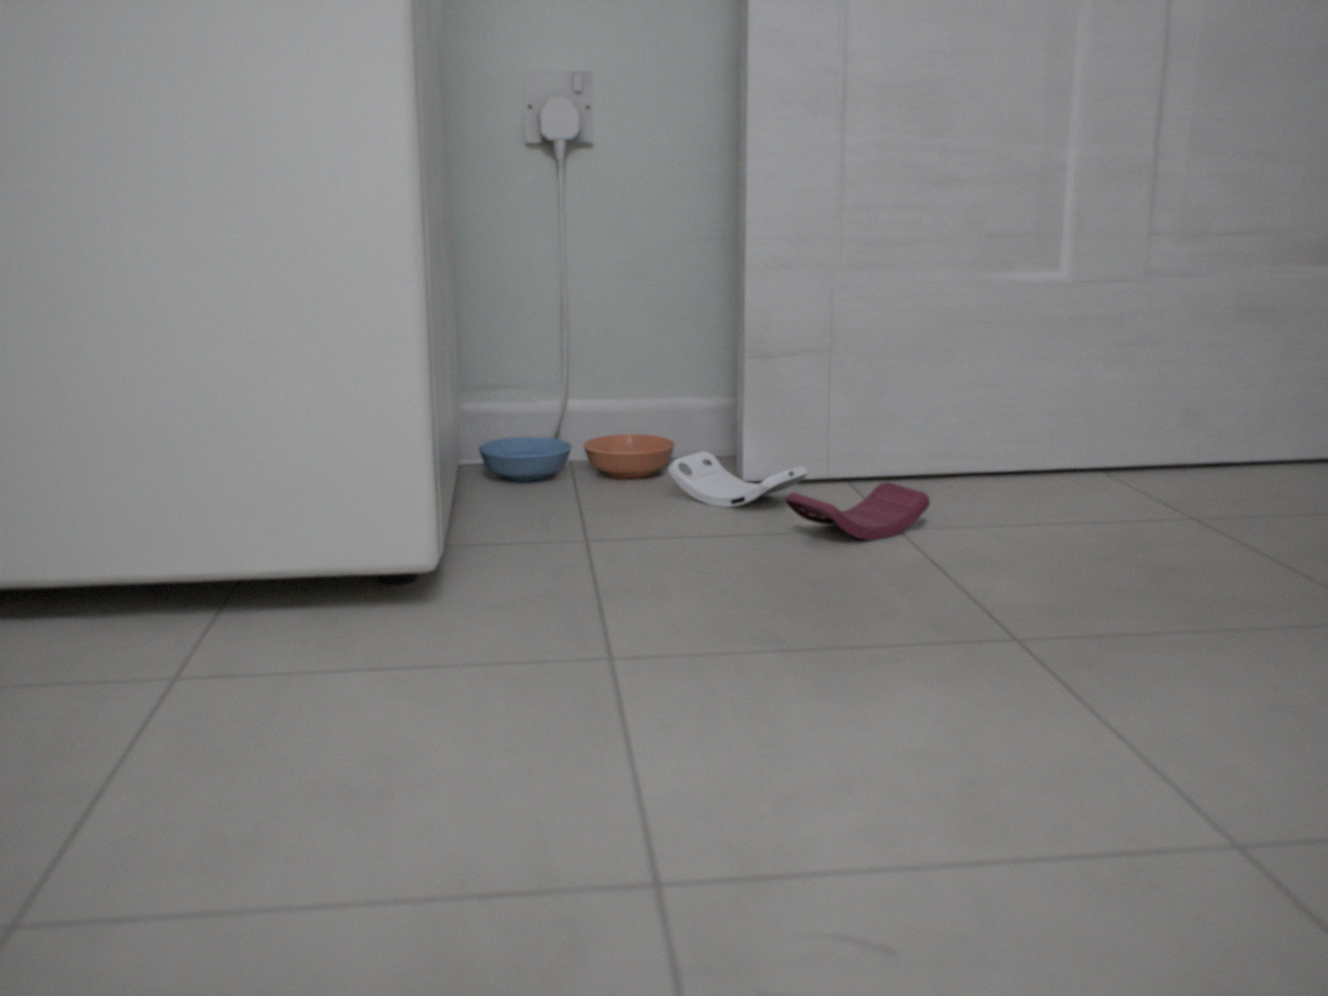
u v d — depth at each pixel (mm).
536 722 903
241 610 1134
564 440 1703
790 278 1504
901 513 1367
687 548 1313
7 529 1066
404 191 1037
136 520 1076
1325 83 1546
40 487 1061
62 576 1081
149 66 993
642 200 1654
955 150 1499
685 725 897
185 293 1037
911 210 1509
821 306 1518
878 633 1072
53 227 1014
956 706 927
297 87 1009
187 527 1083
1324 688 956
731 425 1724
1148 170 1538
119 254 1024
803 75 1450
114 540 1078
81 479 1063
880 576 1221
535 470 1567
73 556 1078
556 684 969
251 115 1010
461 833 753
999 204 1523
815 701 936
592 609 1133
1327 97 1551
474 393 1689
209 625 1097
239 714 918
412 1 1015
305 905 680
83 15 980
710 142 1646
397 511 1100
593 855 728
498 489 1556
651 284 1681
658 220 1662
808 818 768
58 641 1062
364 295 1053
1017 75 1489
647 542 1334
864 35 1455
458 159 1616
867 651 1032
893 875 706
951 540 1337
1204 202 1560
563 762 842
